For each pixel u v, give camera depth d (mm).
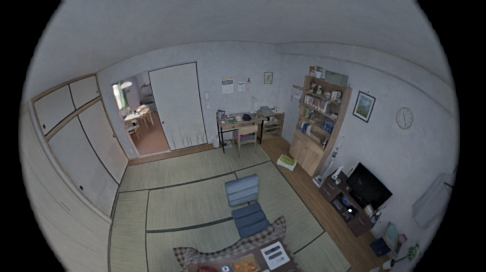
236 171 2417
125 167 2243
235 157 2760
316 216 1476
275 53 2497
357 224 961
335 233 1138
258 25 1113
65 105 563
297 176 2227
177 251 1054
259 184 2138
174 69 2059
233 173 2374
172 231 1327
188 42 1845
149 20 547
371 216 842
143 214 1450
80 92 887
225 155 2819
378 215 790
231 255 893
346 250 827
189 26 976
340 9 347
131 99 4133
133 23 473
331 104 1725
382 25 215
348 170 1546
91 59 597
